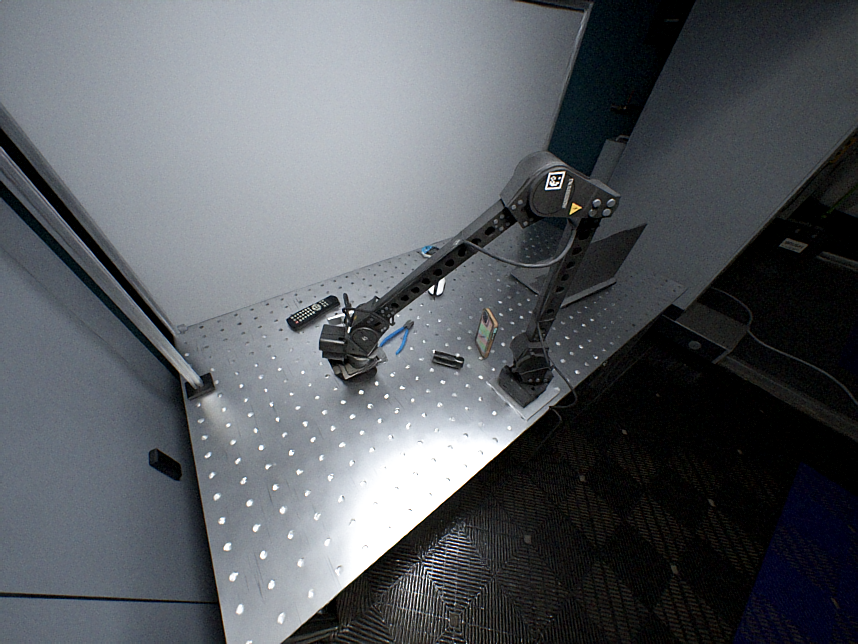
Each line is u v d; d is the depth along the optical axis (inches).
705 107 55.91
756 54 49.03
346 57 29.40
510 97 44.34
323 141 32.67
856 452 58.28
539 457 54.84
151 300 31.18
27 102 20.23
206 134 26.61
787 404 65.68
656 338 79.39
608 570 43.79
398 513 22.56
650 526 47.52
